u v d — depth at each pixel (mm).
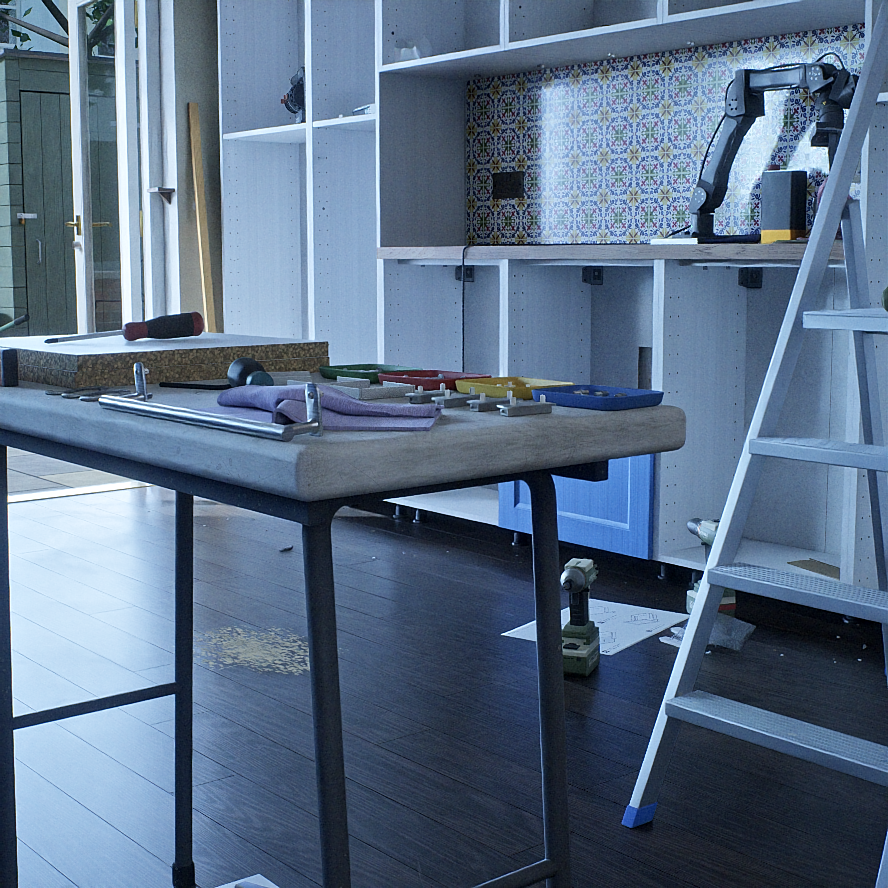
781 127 3658
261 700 2754
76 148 5712
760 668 2956
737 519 2175
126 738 2532
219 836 2101
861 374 2344
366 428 1081
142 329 1663
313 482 992
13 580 3779
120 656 3057
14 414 1382
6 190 7937
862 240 2267
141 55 5165
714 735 2542
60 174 8099
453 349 4683
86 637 3210
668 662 3005
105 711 2684
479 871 1980
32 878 1951
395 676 2912
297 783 2316
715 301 3689
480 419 1153
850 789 2275
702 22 3451
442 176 4597
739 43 3737
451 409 1230
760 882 1937
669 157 3966
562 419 1160
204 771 2370
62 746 2488
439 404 1245
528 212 4439
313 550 1119
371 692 2804
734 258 3348
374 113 4425
